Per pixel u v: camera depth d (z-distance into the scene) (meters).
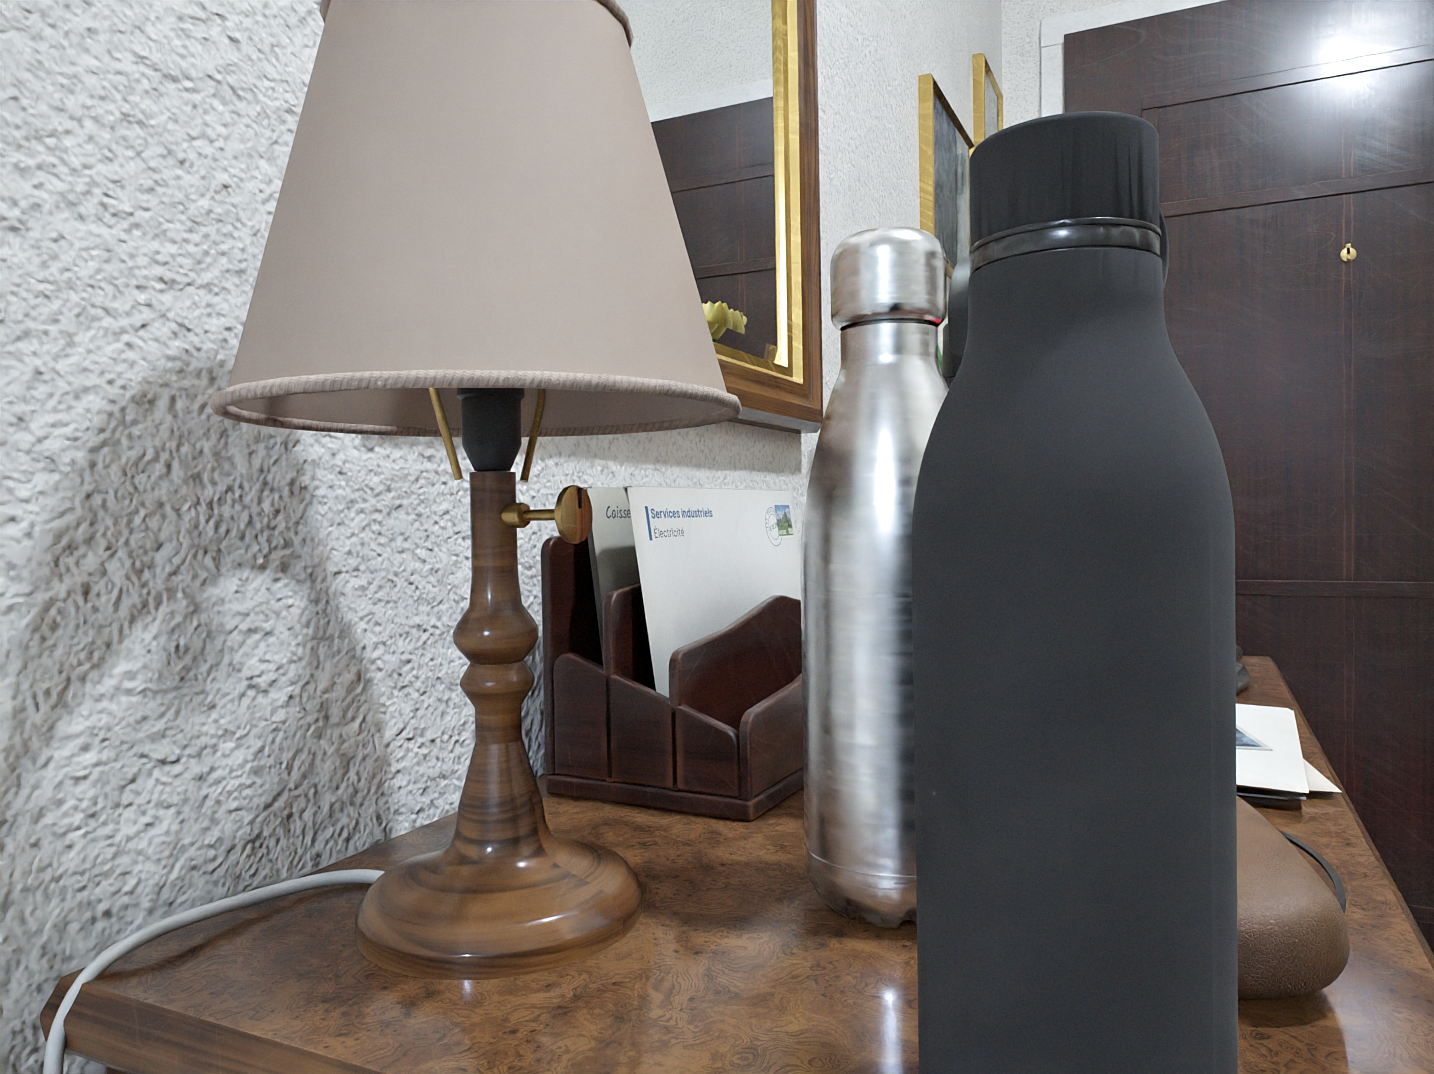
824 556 0.373
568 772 0.554
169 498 0.405
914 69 1.521
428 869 0.380
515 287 0.305
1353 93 1.935
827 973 0.338
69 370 0.370
